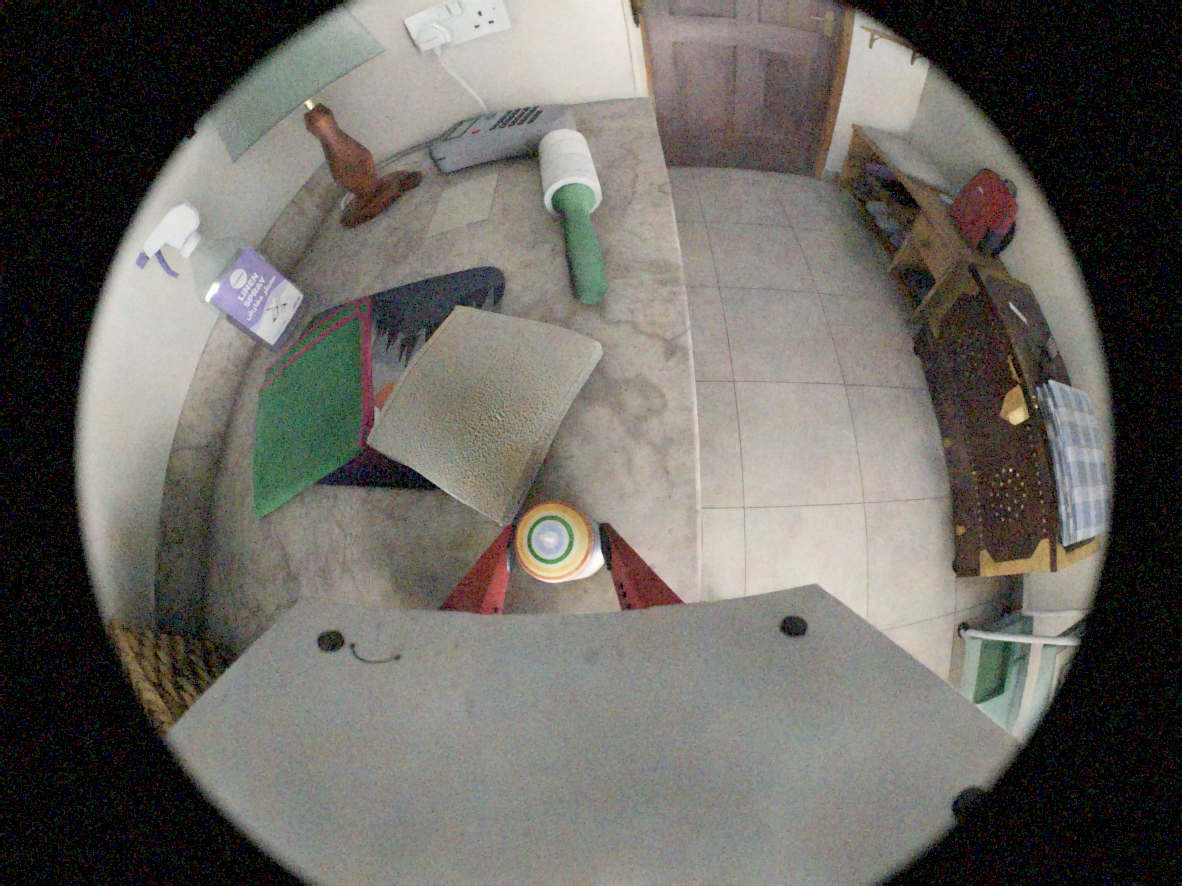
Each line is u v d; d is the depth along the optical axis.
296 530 0.269
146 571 0.195
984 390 0.706
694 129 1.359
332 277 0.375
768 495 1.069
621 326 0.270
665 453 0.237
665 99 1.200
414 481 0.256
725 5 0.628
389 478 0.261
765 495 1.071
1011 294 0.579
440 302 0.307
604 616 0.076
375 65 0.290
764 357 1.203
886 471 1.013
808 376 1.156
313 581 0.251
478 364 0.256
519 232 0.325
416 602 0.233
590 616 0.076
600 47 0.324
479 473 0.231
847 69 0.748
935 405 0.975
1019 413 0.554
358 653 0.055
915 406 1.050
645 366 0.257
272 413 0.306
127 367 0.172
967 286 0.693
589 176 0.274
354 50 0.167
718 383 1.201
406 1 0.183
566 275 0.295
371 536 0.254
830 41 0.635
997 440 0.659
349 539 0.256
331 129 0.275
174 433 0.259
